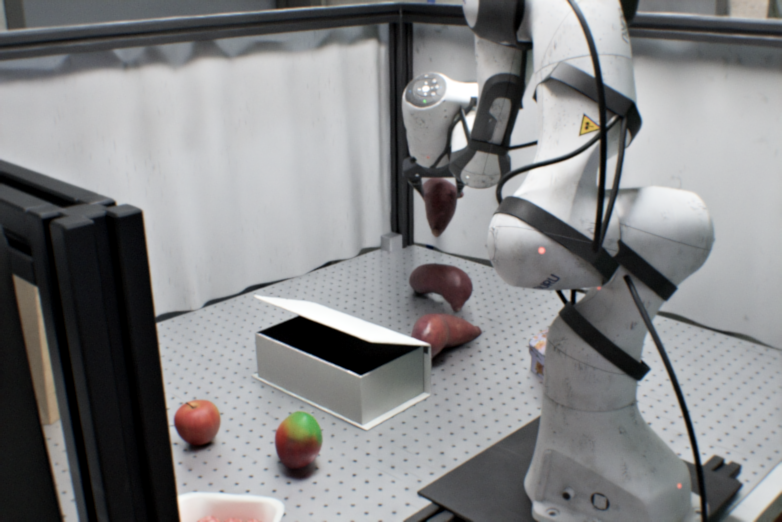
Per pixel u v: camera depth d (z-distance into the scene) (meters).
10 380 0.431
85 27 1.434
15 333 0.409
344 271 1.988
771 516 1.164
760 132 1.511
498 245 0.942
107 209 0.401
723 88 1.532
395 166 2.080
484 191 1.996
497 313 1.748
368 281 1.926
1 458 0.469
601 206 0.879
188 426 1.257
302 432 1.186
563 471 1.025
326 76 1.908
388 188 2.146
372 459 1.251
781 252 1.528
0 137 1.423
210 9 2.643
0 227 0.383
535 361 1.491
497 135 1.334
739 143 1.542
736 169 1.558
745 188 1.557
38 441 0.431
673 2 1.887
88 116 1.529
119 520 0.434
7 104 1.424
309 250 1.979
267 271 1.921
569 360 0.990
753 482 1.181
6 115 1.426
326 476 1.212
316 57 1.882
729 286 1.626
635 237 0.931
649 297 0.958
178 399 1.425
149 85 1.604
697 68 1.558
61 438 1.311
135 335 0.416
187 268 1.754
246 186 1.840
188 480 1.205
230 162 1.784
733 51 1.505
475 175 1.404
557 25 0.960
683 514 1.010
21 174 0.468
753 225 1.567
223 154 1.754
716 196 1.594
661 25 1.532
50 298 0.408
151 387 0.429
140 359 0.421
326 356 1.561
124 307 0.410
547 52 0.968
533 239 0.920
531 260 0.924
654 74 1.623
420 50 2.011
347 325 1.380
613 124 0.930
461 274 1.766
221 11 2.672
